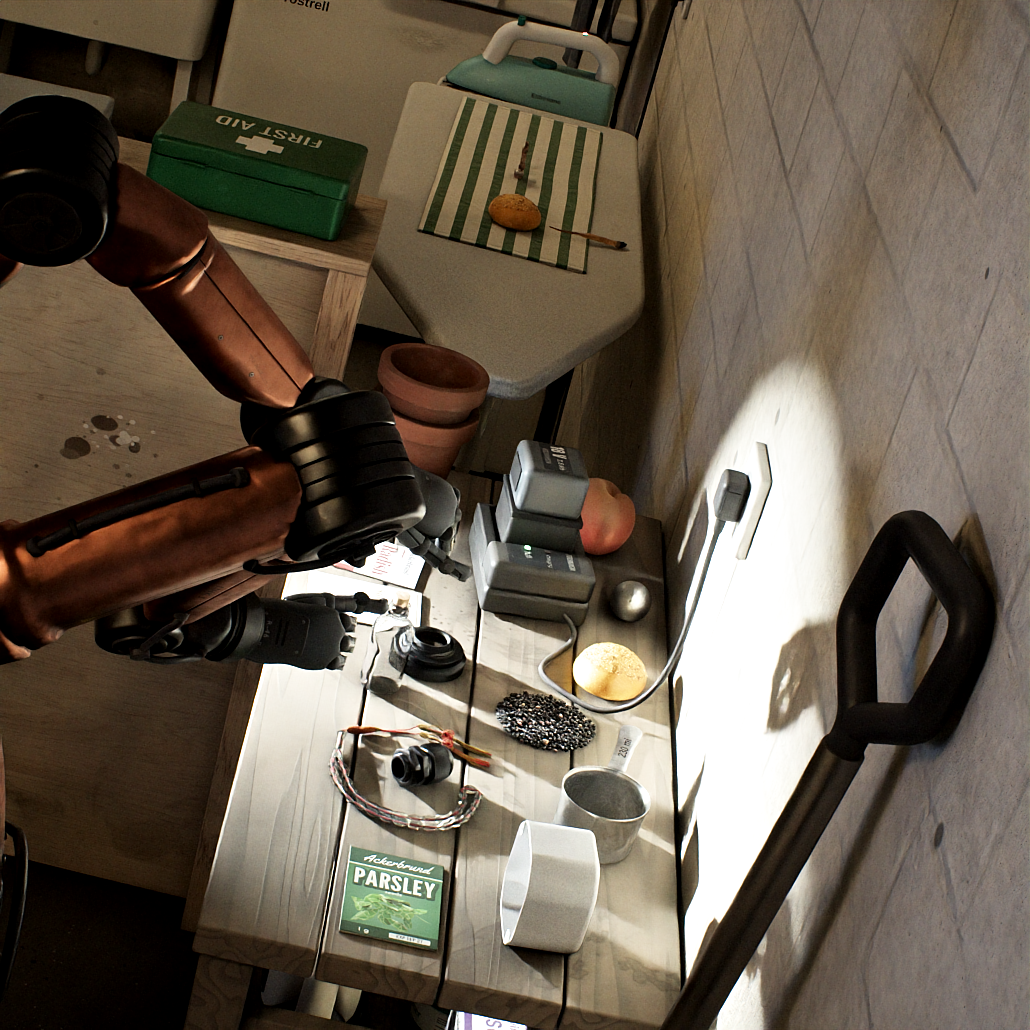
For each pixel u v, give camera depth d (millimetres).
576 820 1893
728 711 1908
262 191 2464
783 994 1475
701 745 1991
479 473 4351
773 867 1349
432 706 2066
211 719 2810
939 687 1226
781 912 1540
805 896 1486
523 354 2652
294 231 2483
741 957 1380
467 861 1865
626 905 1864
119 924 2890
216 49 4936
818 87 2208
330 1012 2329
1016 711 1146
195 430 2624
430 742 2009
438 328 2659
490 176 3196
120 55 5111
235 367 1626
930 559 1255
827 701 1565
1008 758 1140
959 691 1228
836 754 1311
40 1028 2671
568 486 2246
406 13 4429
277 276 2532
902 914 1255
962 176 1534
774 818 1636
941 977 1154
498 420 4210
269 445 1406
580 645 2235
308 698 2025
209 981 1737
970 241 1472
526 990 1731
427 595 2247
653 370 2967
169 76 5132
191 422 2620
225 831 1816
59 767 2854
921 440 1481
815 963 1415
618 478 3059
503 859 1880
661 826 1983
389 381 2343
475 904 1814
